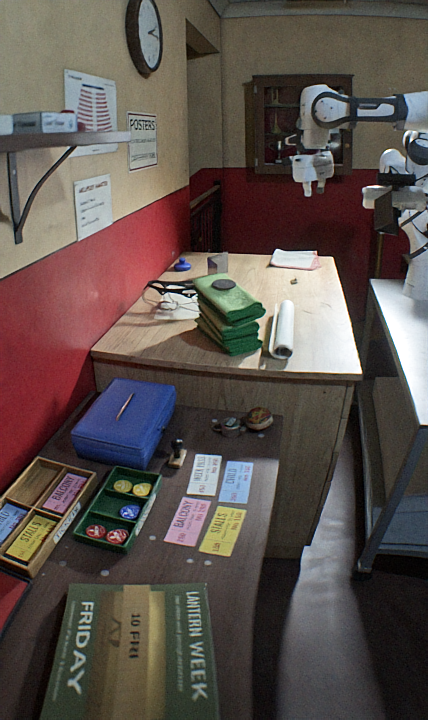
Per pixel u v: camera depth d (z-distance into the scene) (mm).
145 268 1526
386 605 881
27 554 507
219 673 364
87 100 1056
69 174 991
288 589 961
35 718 347
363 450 1431
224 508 664
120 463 783
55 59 902
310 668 777
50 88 892
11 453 732
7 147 462
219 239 3109
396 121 959
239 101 3013
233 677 362
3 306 751
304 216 3039
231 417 919
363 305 3033
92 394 1072
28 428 801
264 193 3085
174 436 899
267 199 3087
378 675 772
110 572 502
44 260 892
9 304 769
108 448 778
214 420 956
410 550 880
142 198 1482
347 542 1122
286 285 1538
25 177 819
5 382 742
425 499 991
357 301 3040
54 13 880
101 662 361
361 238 2956
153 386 980
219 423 933
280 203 3068
